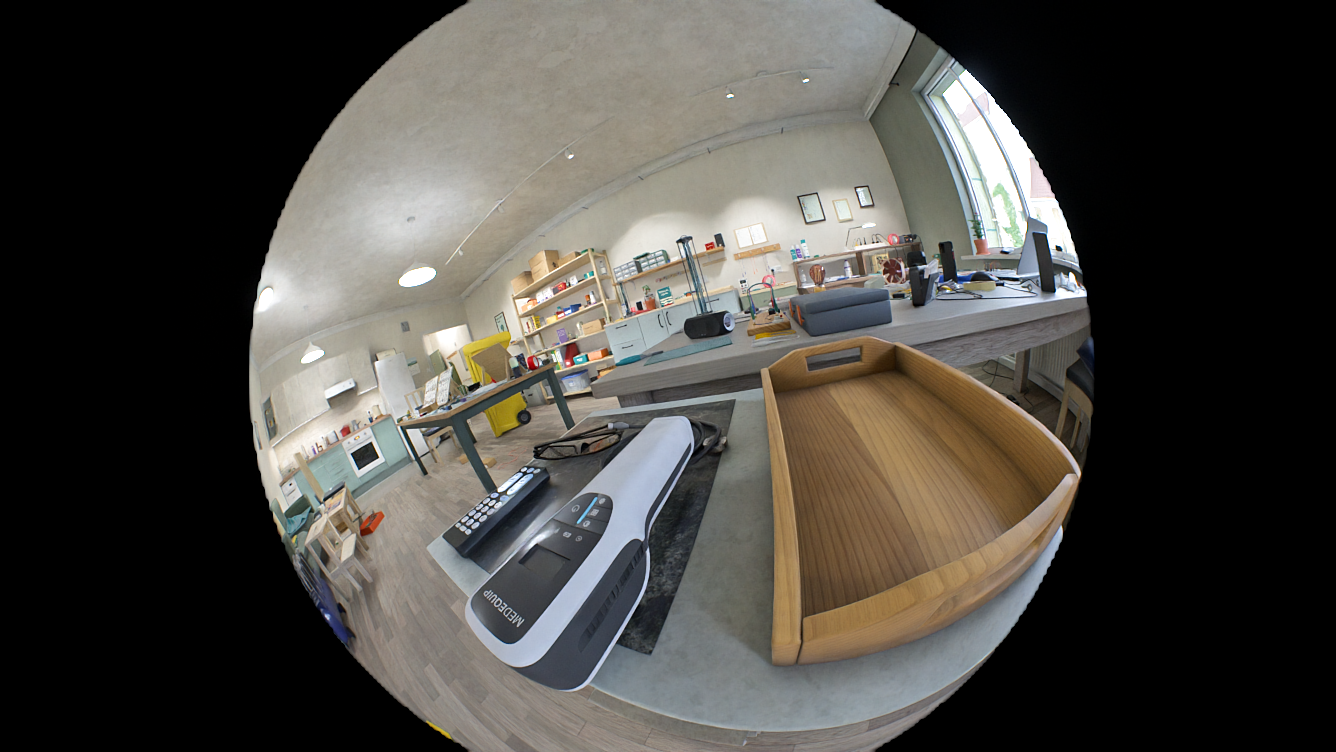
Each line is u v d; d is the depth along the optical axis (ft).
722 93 4.783
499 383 5.548
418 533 3.711
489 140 4.076
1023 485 0.170
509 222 9.041
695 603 0.373
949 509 0.285
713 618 0.334
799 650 0.188
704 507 0.628
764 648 0.252
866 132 5.324
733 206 8.275
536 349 13.753
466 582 0.452
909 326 1.020
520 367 5.727
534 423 10.337
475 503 4.863
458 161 4.146
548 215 10.032
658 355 2.092
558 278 11.682
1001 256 2.172
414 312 11.546
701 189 8.390
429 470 7.710
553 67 2.671
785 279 8.599
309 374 4.316
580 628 0.251
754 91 4.684
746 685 0.198
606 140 6.186
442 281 10.985
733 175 7.825
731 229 8.613
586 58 2.720
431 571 2.632
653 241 9.705
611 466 0.583
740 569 0.422
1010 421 0.261
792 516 0.359
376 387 8.881
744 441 0.881
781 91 4.596
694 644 0.291
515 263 12.364
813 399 0.940
